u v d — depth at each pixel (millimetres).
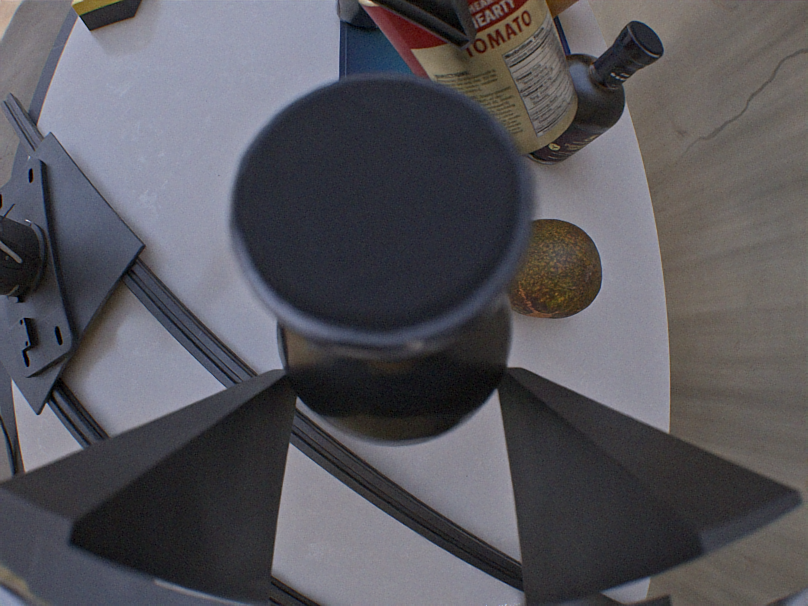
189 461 56
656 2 446
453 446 302
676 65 457
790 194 312
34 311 227
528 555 81
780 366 345
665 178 547
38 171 236
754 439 377
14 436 243
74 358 262
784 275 337
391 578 283
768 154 334
